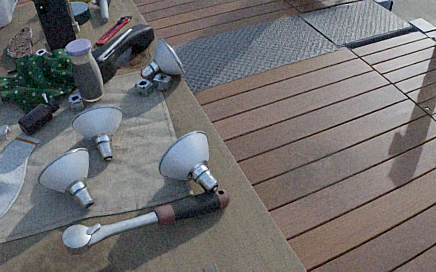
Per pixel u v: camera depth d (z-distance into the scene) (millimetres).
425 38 2418
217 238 542
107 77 811
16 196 601
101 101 772
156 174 629
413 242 1370
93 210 581
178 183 614
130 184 616
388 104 1939
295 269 502
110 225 506
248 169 1671
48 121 725
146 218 522
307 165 1671
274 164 1685
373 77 2108
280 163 1687
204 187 557
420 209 1472
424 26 2500
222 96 2035
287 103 1973
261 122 1879
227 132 1839
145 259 522
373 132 1798
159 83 781
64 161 552
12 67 892
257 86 2085
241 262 513
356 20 2575
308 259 1354
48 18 835
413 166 1634
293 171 1651
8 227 561
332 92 2023
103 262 520
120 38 824
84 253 530
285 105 1962
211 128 703
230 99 2014
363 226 1437
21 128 700
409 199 1511
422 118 1853
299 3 2793
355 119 1884
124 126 715
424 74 2119
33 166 651
